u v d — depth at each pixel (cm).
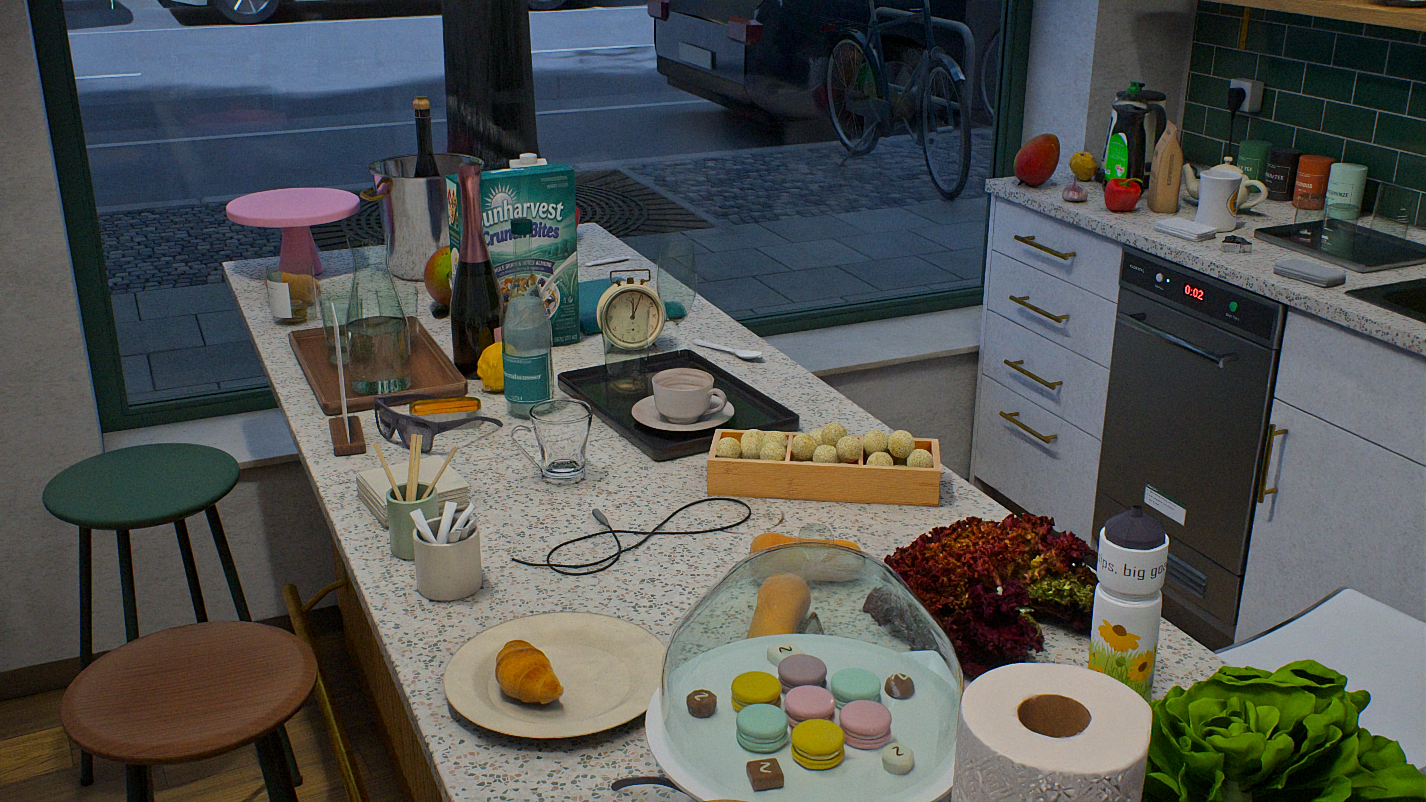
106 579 301.4
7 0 257.2
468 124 655.5
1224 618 300.8
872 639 151.1
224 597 313.7
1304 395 272.1
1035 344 349.7
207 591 311.6
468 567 158.1
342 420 203.3
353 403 209.5
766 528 175.4
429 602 158.2
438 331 244.9
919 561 152.7
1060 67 372.1
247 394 328.3
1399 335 247.4
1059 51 371.5
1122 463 323.7
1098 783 96.8
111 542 299.1
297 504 313.2
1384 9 285.1
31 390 282.1
